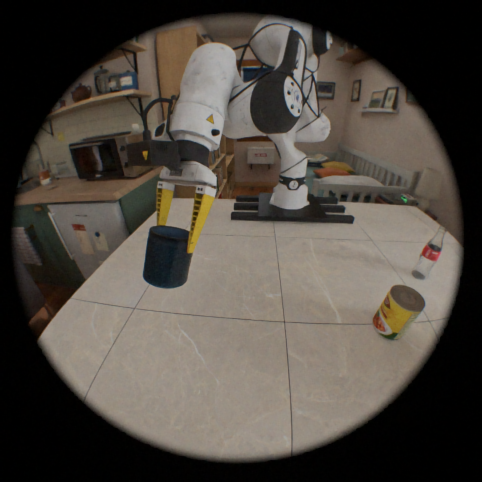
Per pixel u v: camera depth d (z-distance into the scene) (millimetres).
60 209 1019
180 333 423
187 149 300
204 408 299
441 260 597
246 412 293
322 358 366
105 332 418
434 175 1188
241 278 567
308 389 319
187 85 285
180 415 288
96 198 963
